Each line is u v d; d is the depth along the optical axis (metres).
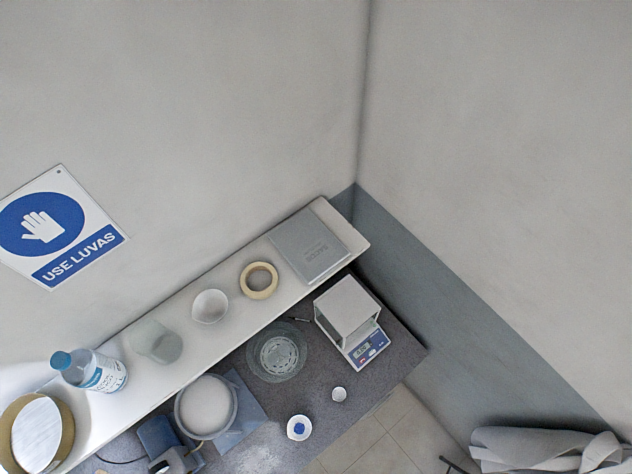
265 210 1.011
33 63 0.402
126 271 0.801
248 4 0.547
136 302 0.905
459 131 0.735
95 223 0.648
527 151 0.626
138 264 0.813
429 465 2.050
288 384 1.480
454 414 1.845
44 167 0.508
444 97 0.713
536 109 0.562
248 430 1.379
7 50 0.370
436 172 0.875
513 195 0.714
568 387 0.904
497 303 0.976
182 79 0.569
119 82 0.502
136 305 0.914
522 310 0.899
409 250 1.224
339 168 1.118
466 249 0.956
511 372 1.118
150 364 0.891
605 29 0.401
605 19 0.394
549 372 0.943
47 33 0.389
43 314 0.707
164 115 0.595
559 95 0.514
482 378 1.322
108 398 0.847
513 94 0.581
